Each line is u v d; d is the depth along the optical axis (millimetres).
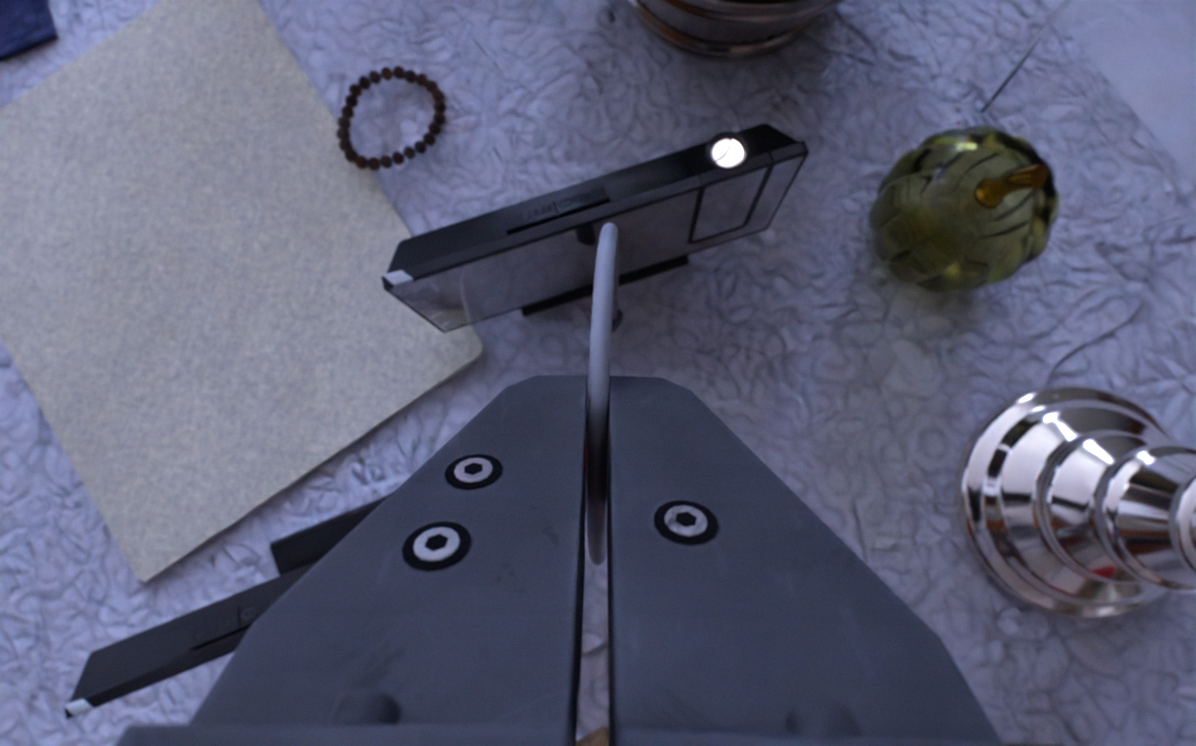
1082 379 324
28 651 337
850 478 325
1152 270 327
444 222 348
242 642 59
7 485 347
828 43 347
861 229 336
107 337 347
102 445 342
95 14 370
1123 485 255
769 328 334
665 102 348
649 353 336
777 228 339
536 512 76
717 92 347
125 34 364
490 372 339
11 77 369
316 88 359
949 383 327
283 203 349
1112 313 326
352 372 339
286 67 357
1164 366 322
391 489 336
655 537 72
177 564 338
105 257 352
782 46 342
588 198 247
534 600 63
